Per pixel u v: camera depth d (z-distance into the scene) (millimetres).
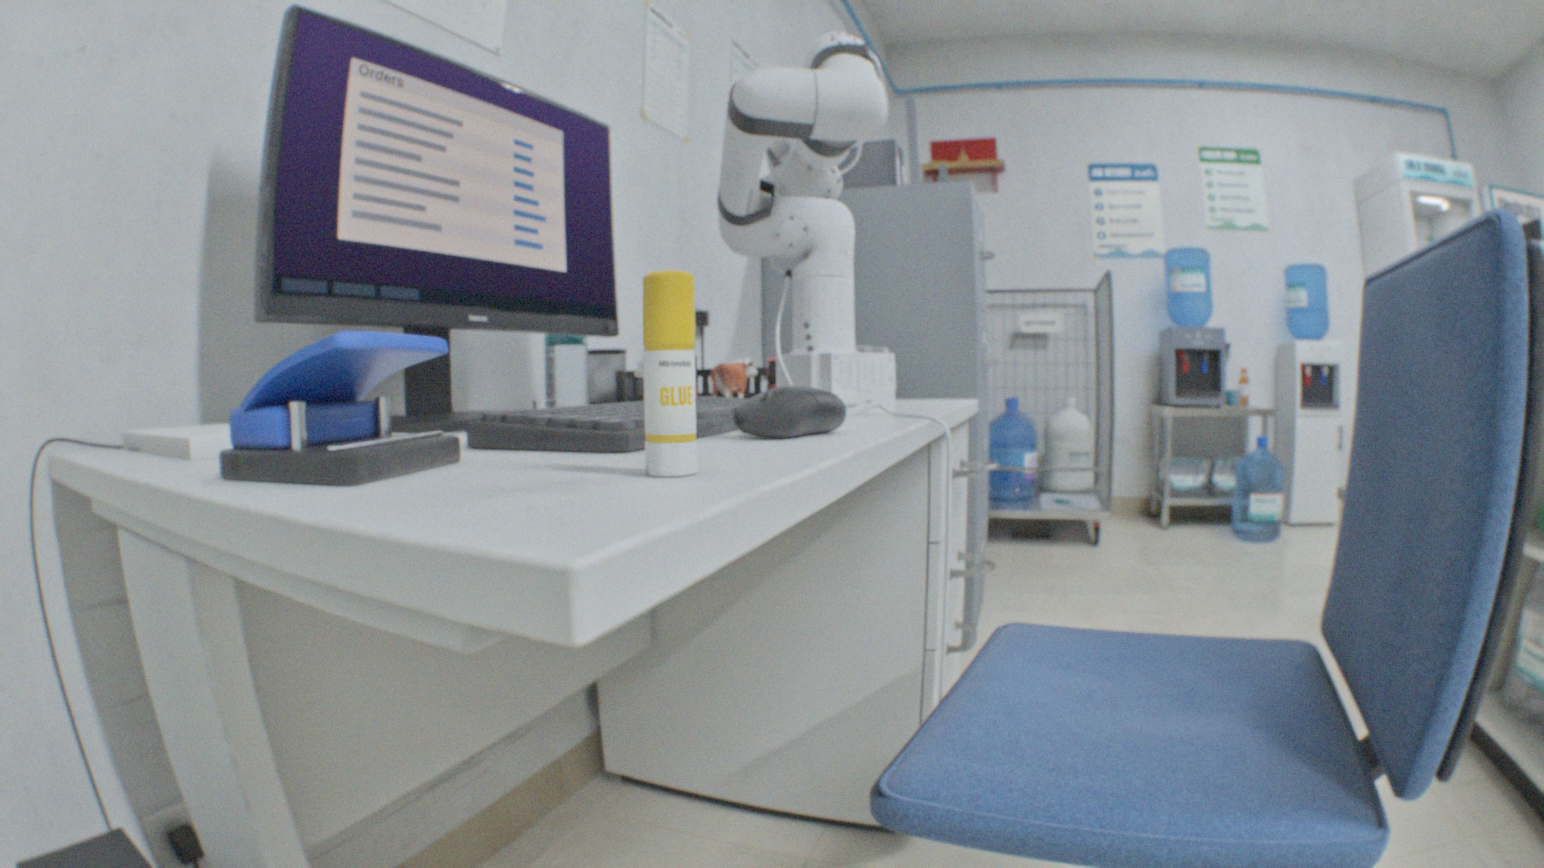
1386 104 2906
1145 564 2675
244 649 381
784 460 401
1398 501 456
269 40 617
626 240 1415
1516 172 2501
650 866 997
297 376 315
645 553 211
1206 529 3190
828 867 997
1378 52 2864
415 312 669
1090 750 508
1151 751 487
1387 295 517
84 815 371
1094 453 3777
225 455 301
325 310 569
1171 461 3340
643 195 1471
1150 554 2823
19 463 378
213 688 352
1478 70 2475
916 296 1950
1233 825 379
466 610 193
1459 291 338
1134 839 403
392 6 790
